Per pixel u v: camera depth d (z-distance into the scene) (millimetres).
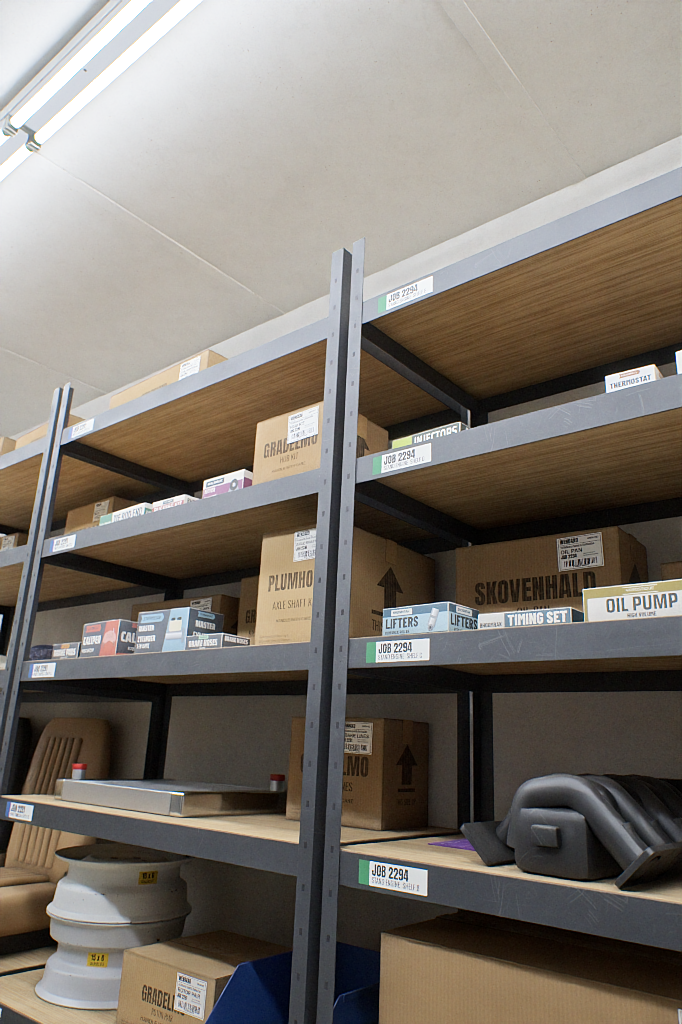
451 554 2153
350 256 1898
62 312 3023
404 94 1946
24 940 2475
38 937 2513
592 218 1429
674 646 1134
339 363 1789
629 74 1859
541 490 1771
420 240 2498
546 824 1224
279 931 2197
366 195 2307
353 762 1873
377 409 2314
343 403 1775
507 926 1490
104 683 2615
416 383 2052
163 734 2759
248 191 2313
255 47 1834
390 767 1844
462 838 1705
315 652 1590
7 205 2425
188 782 2439
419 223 2418
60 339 3230
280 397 2265
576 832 1190
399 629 1557
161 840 1750
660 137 2042
